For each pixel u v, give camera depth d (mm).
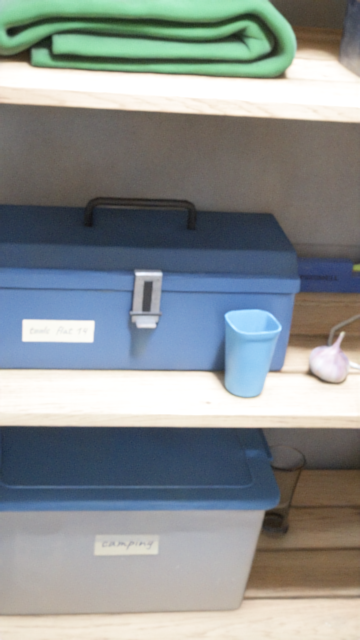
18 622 1492
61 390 1308
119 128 1596
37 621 1497
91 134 1595
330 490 1858
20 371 1341
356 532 1755
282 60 1195
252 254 1349
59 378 1334
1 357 1328
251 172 1657
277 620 1544
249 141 1633
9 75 1110
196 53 1171
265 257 1352
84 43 1147
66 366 1348
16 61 1177
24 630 1479
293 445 1911
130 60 1166
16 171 1606
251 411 1304
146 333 1344
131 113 1588
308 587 1618
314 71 1266
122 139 1605
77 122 1583
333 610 1575
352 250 1744
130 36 1170
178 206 1377
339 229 1723
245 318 1337
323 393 1362
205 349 1368
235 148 1635
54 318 1314
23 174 1609
